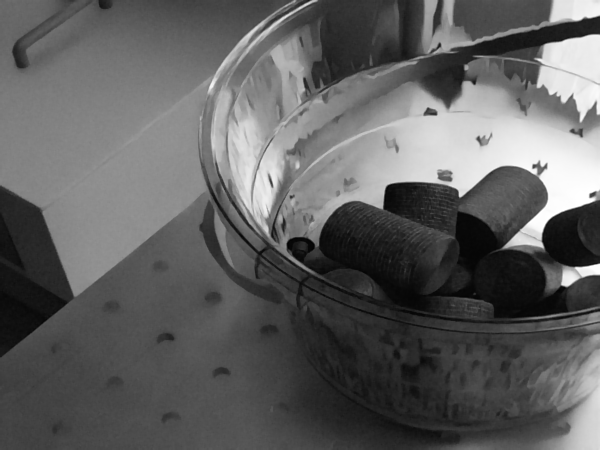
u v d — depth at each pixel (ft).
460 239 3.302
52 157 5.343
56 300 6.013
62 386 3.298
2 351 6.270
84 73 5.610
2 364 3.341
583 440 3.167
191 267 3.499
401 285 2.975
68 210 5.345
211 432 3.210
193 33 5.730
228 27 5.744
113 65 5.633
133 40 5.716
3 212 5.497
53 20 5.616
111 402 3.268
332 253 3.063
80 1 5.678
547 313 3.040
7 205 5.396
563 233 3.137
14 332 6.331
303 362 3.318
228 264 2.684
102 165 5.337
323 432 3.201
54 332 3.393
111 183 5.472
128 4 5.847
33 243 5.574
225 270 2.698
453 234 3.181
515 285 3.137
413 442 3.178
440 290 3.235
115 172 5.444
